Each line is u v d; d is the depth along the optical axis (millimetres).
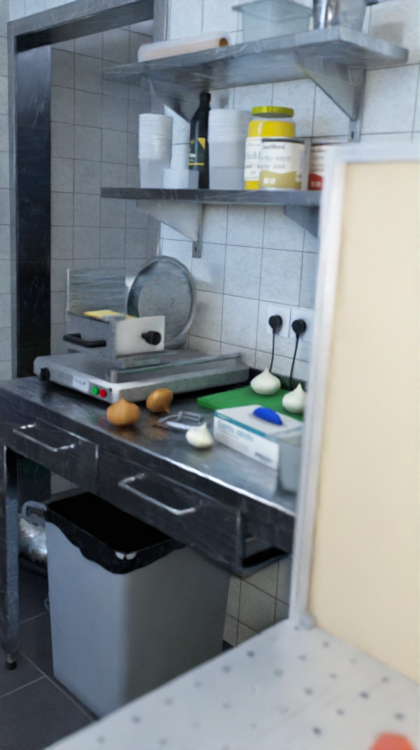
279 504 1232
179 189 1848
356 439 956
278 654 978
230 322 2163
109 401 1756
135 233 3525
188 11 2138
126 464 1549
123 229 3470
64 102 3120
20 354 3150
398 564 931
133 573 1780
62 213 3220
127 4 2331
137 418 1622
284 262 1981
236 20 2005
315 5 1551
